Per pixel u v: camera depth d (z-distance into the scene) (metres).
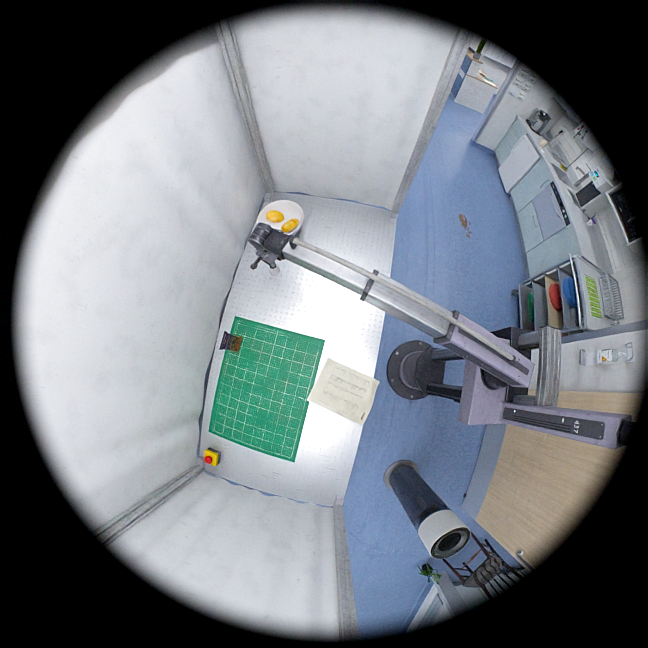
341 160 0.894
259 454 0.921
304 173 1.022
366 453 1.631
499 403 0.703
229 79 0.445
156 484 0.545
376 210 1.174
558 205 1.301
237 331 1.028
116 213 0.325
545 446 0.901
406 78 0.417
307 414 0.967
